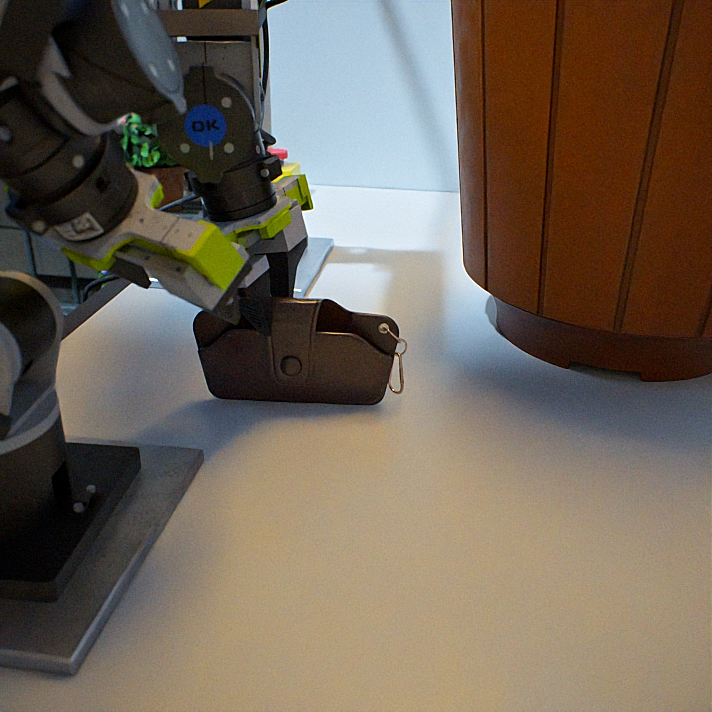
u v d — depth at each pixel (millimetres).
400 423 643
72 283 2346
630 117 567
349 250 1061
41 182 392
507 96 626
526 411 666
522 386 707
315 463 587
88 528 471
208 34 482
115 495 511
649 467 591
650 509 543
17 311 429
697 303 635
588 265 640
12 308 427
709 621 447
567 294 664
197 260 397
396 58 1290
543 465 591
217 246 405
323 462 589
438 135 1334
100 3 338
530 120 616
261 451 601
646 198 594
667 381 722
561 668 414
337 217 1210
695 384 717
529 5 576
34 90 344
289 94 1343
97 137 412
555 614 450
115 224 428
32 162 382
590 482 571
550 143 614
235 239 570
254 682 402
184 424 635
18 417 449
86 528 471
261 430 629
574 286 656
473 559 492
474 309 874
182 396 678
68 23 344
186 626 436
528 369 739
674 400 688
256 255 592
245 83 513
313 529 516
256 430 629
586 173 603
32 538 462
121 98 356
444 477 574
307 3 1274
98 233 427
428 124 1329
